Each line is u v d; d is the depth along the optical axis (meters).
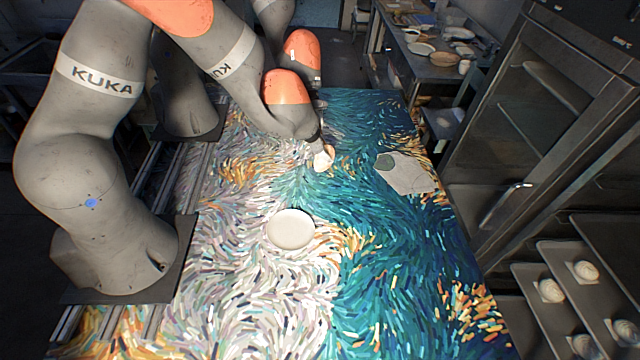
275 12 0.920
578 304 0.854
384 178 1.177
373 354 0.749
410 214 1.070
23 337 1.445
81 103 0.510
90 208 0.557
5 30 2.012
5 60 1.743
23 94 1.768
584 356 0.882
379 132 1.402
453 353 0.762
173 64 1.019
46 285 1.623
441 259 0.949
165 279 0.816
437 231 1.025
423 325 0.805
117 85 0.517
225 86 0.650
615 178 0.766
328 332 0.779
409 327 0.799
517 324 1.260
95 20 0.496
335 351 0.749
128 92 0.540
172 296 0.786
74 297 0.769
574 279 0.909
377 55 3.461
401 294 0.862
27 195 0.529
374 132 1.400
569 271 0.927
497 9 2.140
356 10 4.009
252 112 0.676
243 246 0.940
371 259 0.935
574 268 0.921
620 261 0.782
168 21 0.484
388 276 0.898
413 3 2.730
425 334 0.790
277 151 1.265
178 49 1.000
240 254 0.920
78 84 0.492
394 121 1.473
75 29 0.490
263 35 4.217
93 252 0.681
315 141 0.876
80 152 0.548
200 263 0.892
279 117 0.702
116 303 0.764
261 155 1.242
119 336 0.744
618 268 0.767
